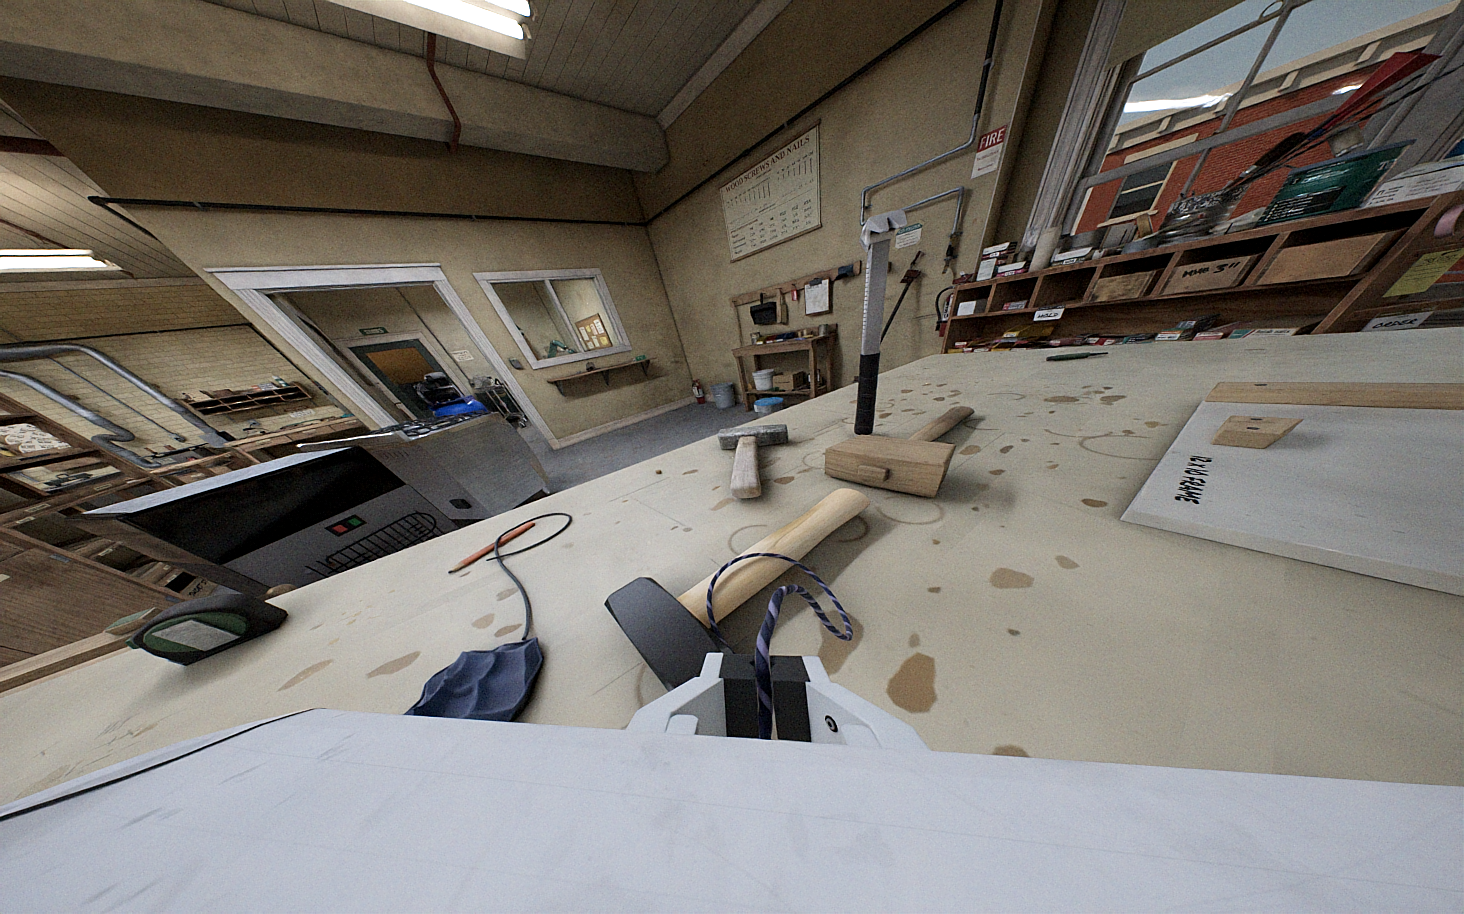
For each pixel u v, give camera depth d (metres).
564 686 0.224
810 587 0.266
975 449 0.433
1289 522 0.225
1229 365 0.547
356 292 4.591
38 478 3.576
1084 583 0.226
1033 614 0.212
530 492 2.162
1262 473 0.274
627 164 2.701
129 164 1.634
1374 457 0.268
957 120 1.646
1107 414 0.459
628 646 0.245
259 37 1.451
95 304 3.449
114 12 1.253
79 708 0.288
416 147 2.211
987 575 0.246
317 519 0.606
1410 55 0.775
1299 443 0.302
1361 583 0.194
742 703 0.078
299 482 0.588
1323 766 0.132
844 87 1.834
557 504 0.513
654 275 3.623
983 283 1.631
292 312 2.200
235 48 1.425
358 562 0.637
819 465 0.474
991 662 0.190
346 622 0.333
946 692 0.180
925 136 1.748
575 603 0.298
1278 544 0.216
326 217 2.073
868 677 0.195
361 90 1.668
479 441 1.845
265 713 0.248
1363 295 0.882
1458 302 0.867
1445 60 0.985
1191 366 0.574
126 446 3.852
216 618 0.310
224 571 0.527
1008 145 1.615
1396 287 0.869
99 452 1.969
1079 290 1.531
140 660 0.336
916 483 0.345
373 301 4.725
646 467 0.596
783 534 0.290
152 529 0.453
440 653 0.272
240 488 0.526
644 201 3.203
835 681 0.196
